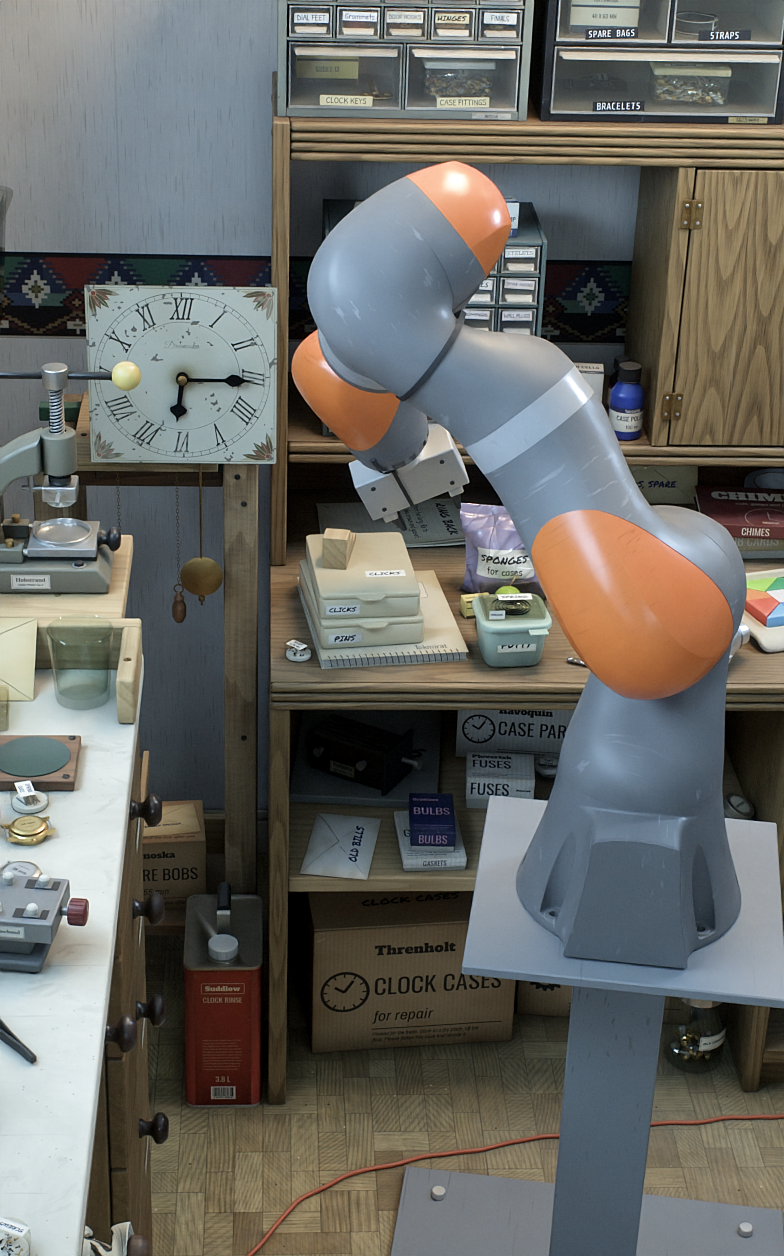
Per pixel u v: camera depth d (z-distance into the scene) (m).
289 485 3.158
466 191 2.018
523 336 2.054
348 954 2.978
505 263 2.810
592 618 2.011
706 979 2.148
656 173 2.842
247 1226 2.745
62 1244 1.457
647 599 1.993
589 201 3.011
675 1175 2.854
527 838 2.367
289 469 3.146
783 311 2.787
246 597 2.782
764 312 2.786
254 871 2.988
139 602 3.279
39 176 2.957
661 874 2.108
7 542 2.192
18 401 3.113
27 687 2.116
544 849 2.225
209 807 3.463
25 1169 1.521
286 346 2.775
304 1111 2.944
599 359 3.125
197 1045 2.892
